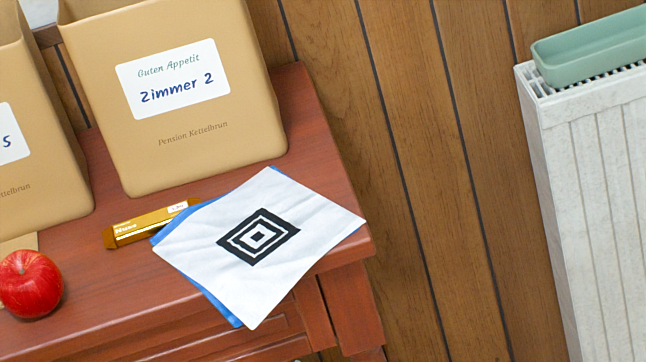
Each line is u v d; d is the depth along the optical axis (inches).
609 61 78.23
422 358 94.15
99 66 68.56
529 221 89.59
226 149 72.33
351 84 81.45
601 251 85.16
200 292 66.59
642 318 88.72
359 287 69.06
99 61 68.41
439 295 91.45
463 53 81.82
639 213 84.23
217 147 72.19
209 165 72.64
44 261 66.86
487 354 95.12
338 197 69.52
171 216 70.41
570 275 85.82
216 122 71.33
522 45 82.32
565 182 81.63
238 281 66.50
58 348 66.57
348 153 84.02
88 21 67.16
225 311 66.50
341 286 68.80
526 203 88.75
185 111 70.70
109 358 68.04
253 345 69.78
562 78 78.11
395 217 87.30
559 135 79.70
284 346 69.81
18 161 70.43
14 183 71.05
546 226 87.34
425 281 90.58
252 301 66.06
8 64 67.45
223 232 69.37
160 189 73.04
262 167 72.75
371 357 72.17
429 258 89.62
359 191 85.69
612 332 89.12
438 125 84.22
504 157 86.46
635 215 84.01
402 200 86.70
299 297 68.29
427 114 83.63
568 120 79.21
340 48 80.01
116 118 70.29
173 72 69.36
